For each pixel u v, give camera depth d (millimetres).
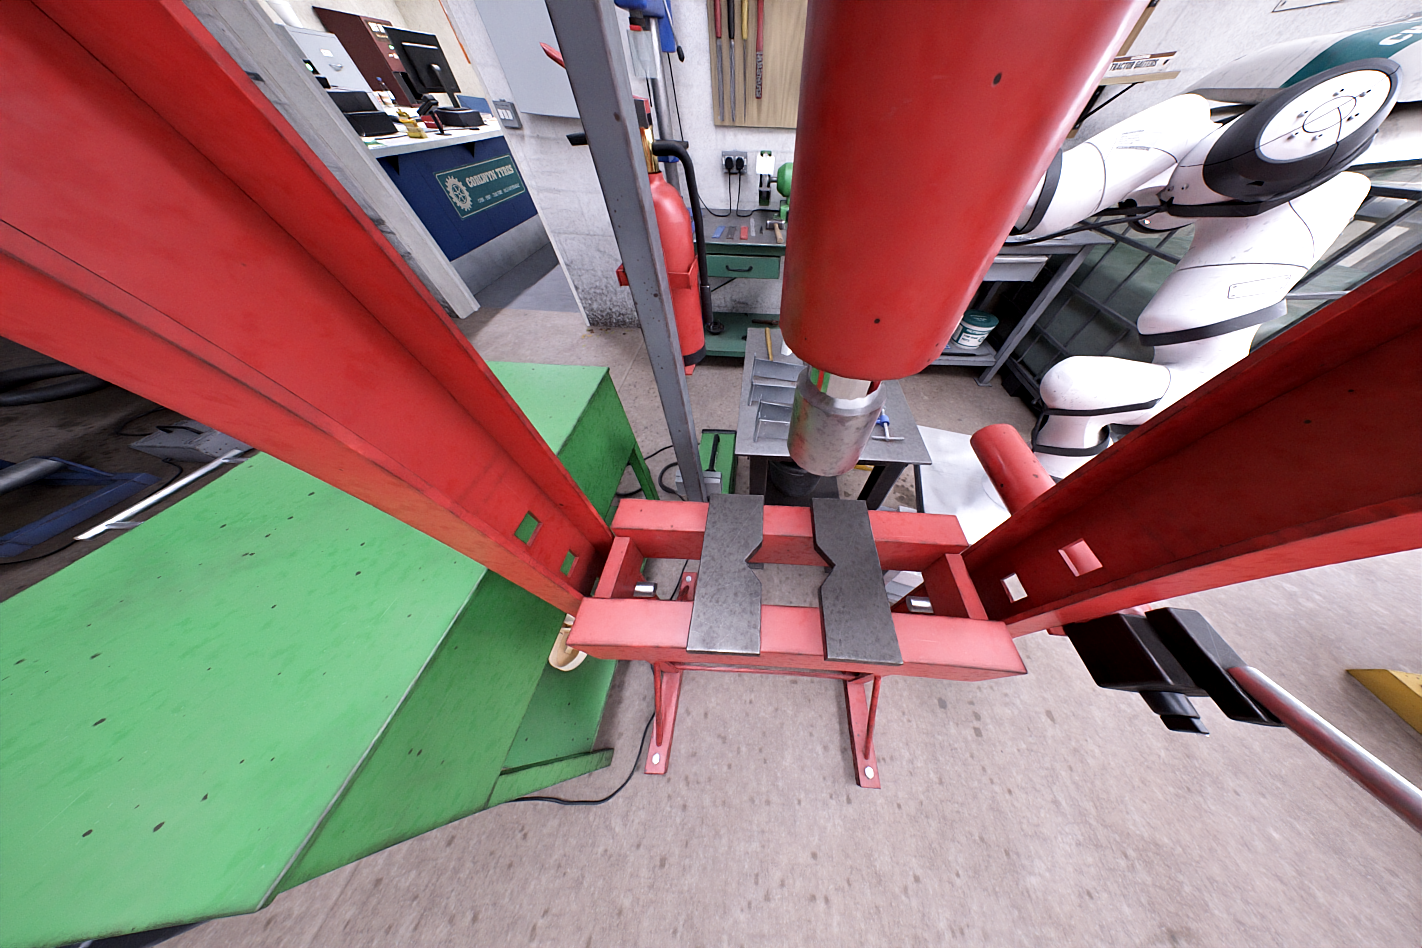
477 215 3039
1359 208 1093
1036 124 91
